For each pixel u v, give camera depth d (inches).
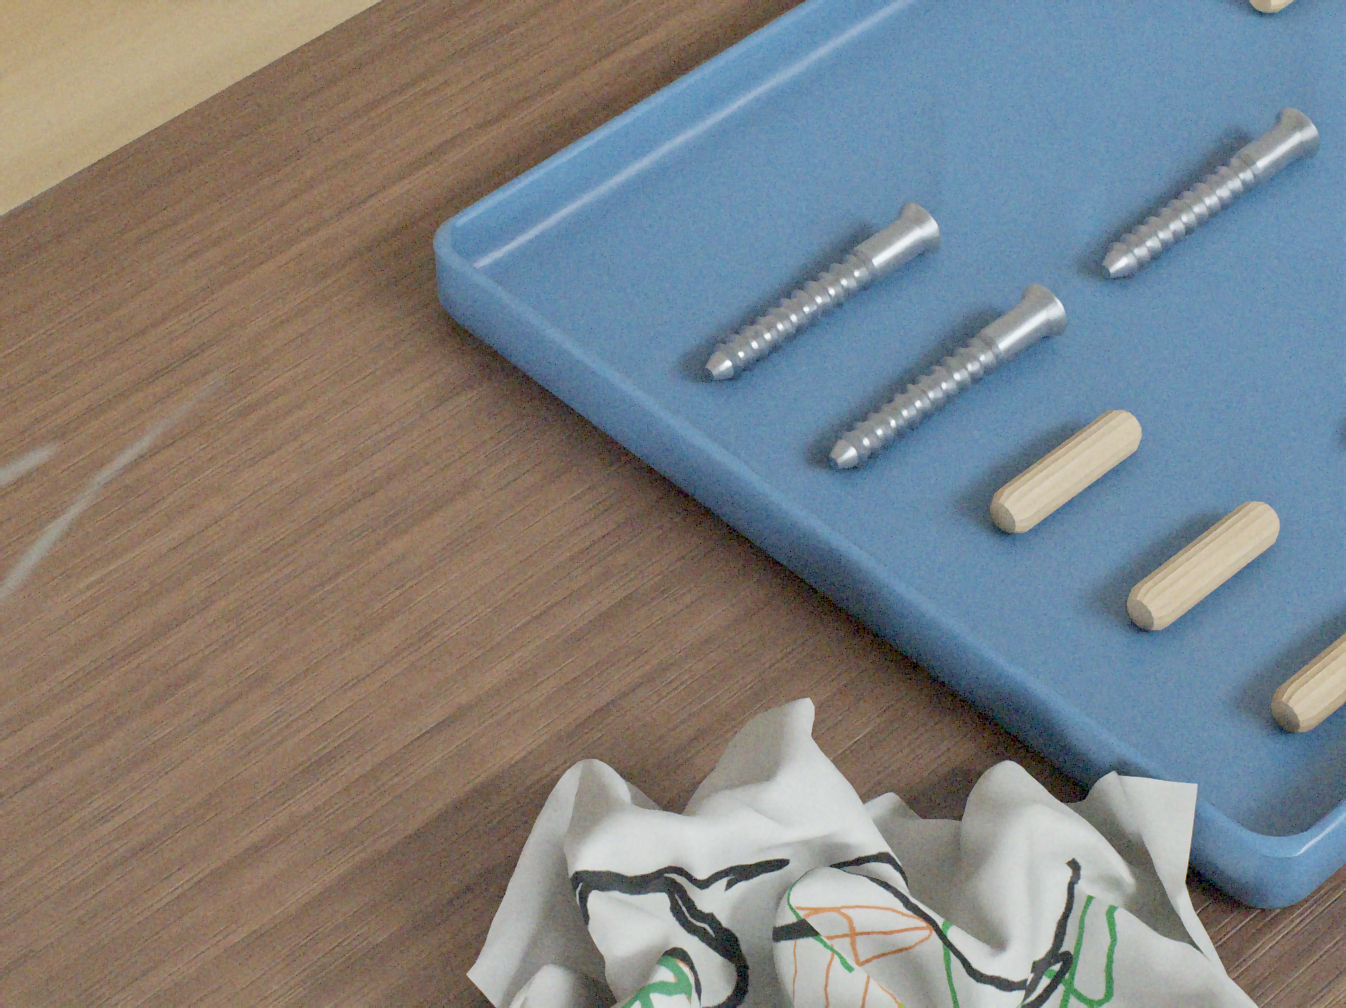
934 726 21.93
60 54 24.95
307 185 25.54
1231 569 22.37
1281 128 25.09
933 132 25.62
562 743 21.87
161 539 23.12
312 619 22.61
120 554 23.03
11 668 22.36
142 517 23.26
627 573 22.86
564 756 21.80
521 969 20.42
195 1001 20.55
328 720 22.02
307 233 25.18
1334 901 20.95
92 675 22.31
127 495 23.40
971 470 23.24
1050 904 20.62
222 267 24.94
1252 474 23.19
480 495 23.36
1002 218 24.96
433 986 20.61
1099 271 24.57
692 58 26.49
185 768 21.77
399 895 21.07
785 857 20.37
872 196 25.14
